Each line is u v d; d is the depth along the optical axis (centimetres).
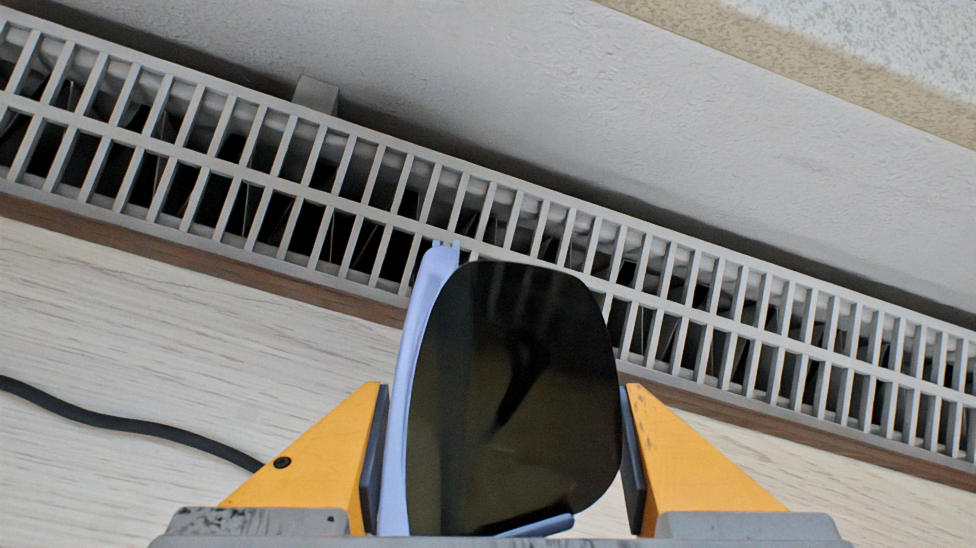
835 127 34.9
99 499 31.3
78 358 32.0
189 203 38.1
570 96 38.4
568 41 33.5
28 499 30.6
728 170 42.1
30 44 37.5
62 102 43.2
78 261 32.7
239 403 33.3
